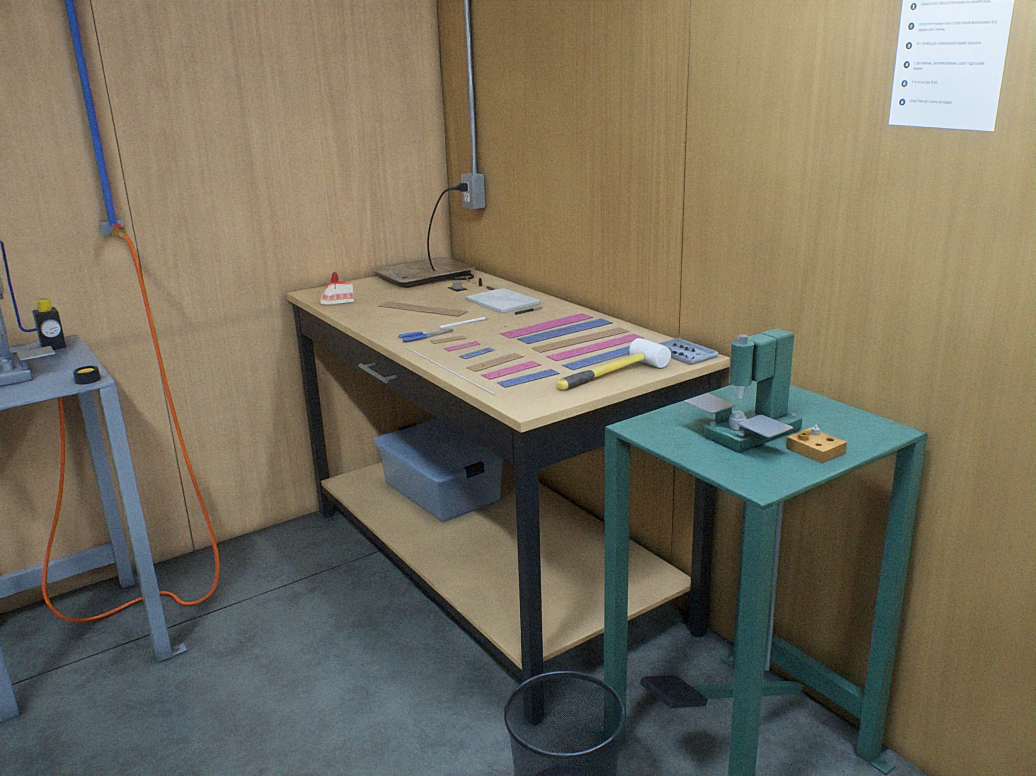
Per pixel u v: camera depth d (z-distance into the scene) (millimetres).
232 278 2949
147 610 2522
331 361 3241
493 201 3080
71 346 2570
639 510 2802
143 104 2651
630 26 2345
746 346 1755
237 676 2516
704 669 2481
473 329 2599
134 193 2706
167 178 2747
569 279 2823
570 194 2719
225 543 3188
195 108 2736
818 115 1940
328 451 3339
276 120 2885
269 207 2953
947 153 1723
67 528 2874
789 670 2306
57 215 2604
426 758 2208
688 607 2712
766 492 1637
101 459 2784
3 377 2276
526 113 2807
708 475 1706
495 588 2598
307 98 2922
